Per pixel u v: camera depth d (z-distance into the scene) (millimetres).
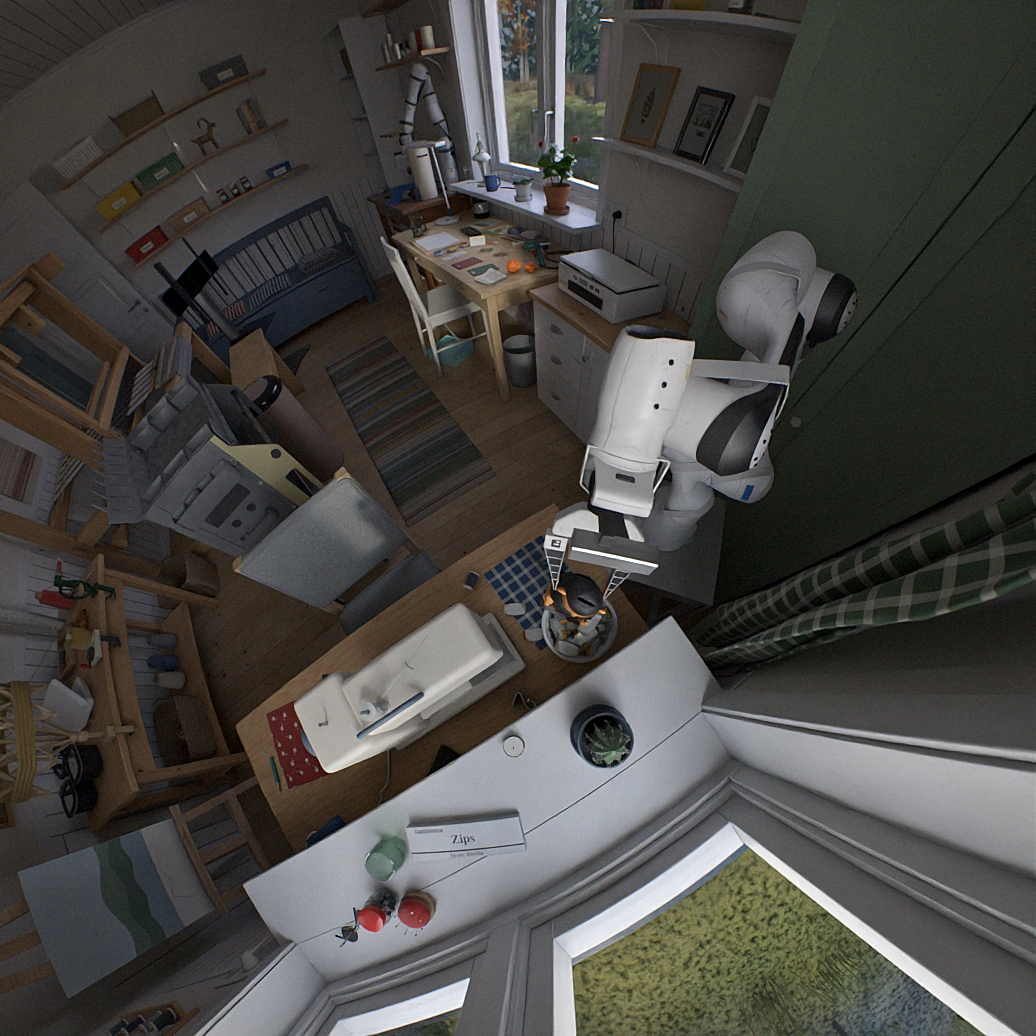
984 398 257
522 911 441
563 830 496
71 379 1391
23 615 547
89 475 1008
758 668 525
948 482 384
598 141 511
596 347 1040
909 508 486
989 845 107
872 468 521
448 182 1119
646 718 532
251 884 452
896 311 293
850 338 394
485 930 431
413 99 629
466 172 1098
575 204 977
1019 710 99
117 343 778
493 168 1071
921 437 391
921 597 172
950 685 169
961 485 363
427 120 872
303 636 1513
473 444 1723
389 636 759
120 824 697
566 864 483
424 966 402
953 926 107
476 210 1199
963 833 126
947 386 300
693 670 548
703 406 270
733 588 1281
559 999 274
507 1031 227
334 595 940
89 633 675
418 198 1148
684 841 436
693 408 276
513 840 474
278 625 1524
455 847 470
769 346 255
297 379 1777
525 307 1707
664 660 551
